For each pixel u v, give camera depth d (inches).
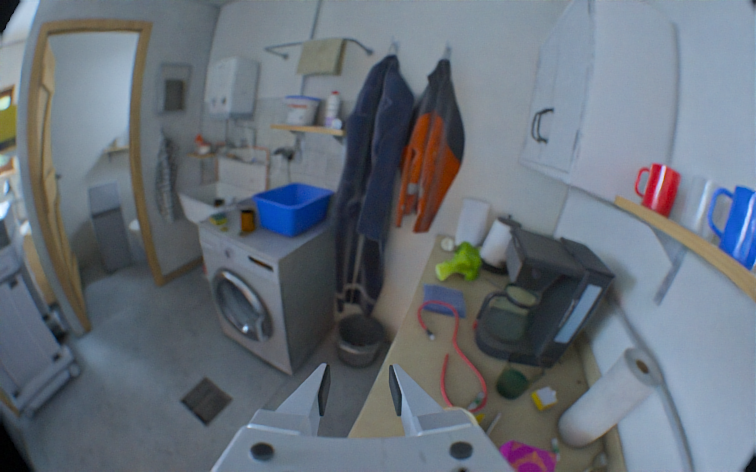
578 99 16.99
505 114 38.43
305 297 46.76
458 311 27.16
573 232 34.12
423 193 43.07
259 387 43.18
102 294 43.95
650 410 7.88
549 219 41.74
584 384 17.46
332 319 64.94
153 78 39.14
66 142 31.02
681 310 9.16
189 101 54.49
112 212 51.16
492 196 44.28
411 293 57.27
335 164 52.12
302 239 42.54
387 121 39.94
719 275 5.81
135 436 18.51
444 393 17.27
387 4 36.69
